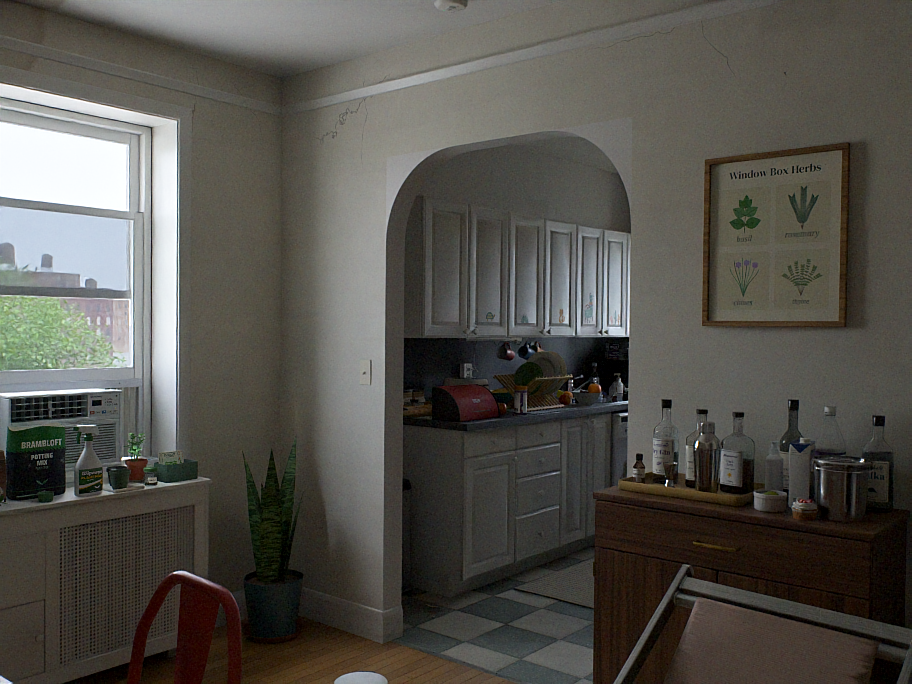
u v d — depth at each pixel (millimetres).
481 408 4604
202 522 3647
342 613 3979
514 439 4734
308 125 4107
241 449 4091
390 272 3814
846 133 2564
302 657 3653
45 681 3149
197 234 3880
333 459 4020
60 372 3629
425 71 3600
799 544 2282
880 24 2501
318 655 3676
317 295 4079
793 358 2670
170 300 3835
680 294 2906
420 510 4607
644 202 2988
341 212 3967
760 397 2737
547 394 5266
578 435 5246
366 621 3878
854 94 2548
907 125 2459
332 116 3999
